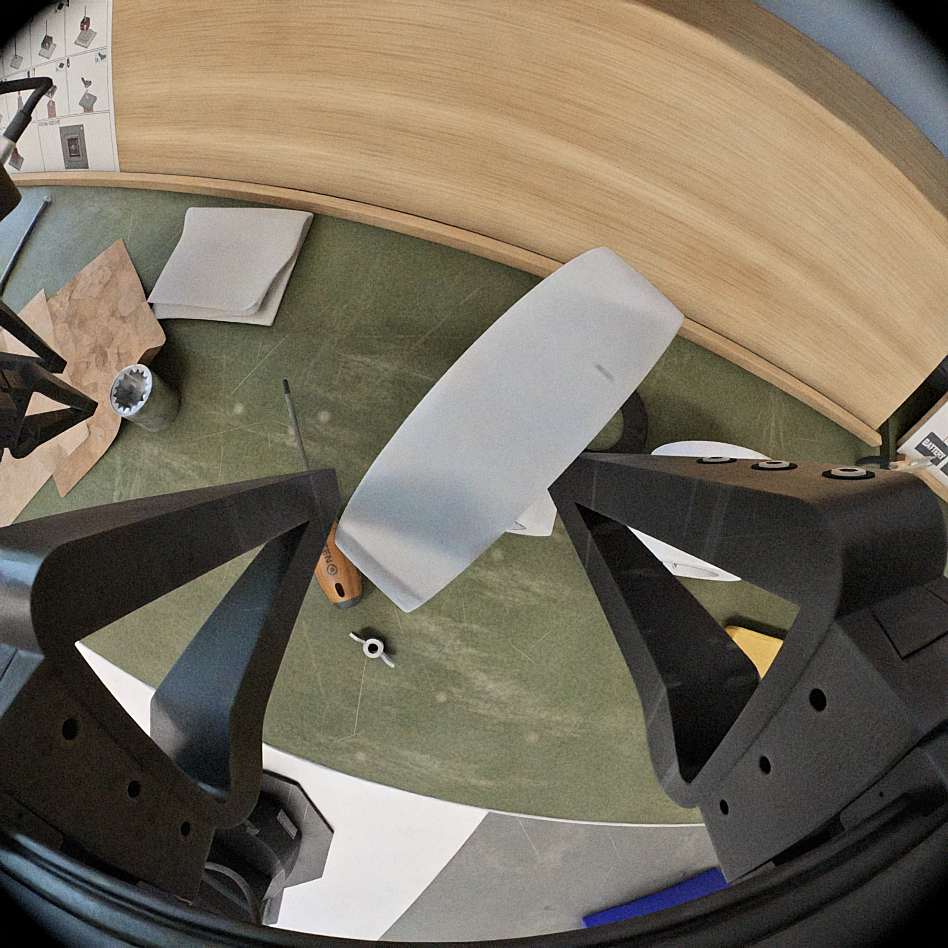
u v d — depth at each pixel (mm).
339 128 323
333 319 357
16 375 142
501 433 68
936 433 382
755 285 351
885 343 337
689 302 388
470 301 376
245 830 327
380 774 286
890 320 316
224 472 319
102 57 236
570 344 68
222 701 51
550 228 369
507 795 294
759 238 316
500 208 364
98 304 329
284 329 350
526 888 973
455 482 70
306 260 366
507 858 995
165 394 298
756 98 225
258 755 55
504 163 330
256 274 346
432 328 366
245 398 333
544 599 332
